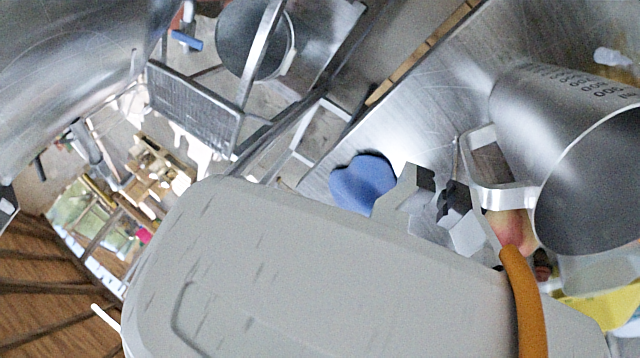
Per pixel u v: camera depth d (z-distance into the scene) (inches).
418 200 2.72
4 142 2.29
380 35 20.07
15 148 2.89
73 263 130.46
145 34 4.76
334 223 2.01
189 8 7.78
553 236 2.15
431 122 6.03
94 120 105.44
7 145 2.47
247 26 19.00
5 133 2.18
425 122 6.20
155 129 76.53
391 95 6.21
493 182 5.71
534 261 5.14
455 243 2.59
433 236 10.54
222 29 16.96
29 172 85.46
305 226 2.05
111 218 156.19
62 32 1.98
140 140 81.79
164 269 2.08
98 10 2.40
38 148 4.27
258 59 11.85
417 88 5.33
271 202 2.29
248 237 2.11
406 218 2.22
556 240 2.05
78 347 66.28
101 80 4.88
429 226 10.21
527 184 2.15
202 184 2.68
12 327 34.52
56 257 105.56
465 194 2.28
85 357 65.09
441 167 7.20
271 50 23.97
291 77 27.08
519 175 2.62
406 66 14.09
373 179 9.51
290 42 16.04
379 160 8.70
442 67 4.10
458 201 2.25
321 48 20.84
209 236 2.20
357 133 8.61
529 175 2.11
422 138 6.83
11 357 25.59
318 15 16.67
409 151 7.71
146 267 2.13
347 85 31.02
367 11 17.52
